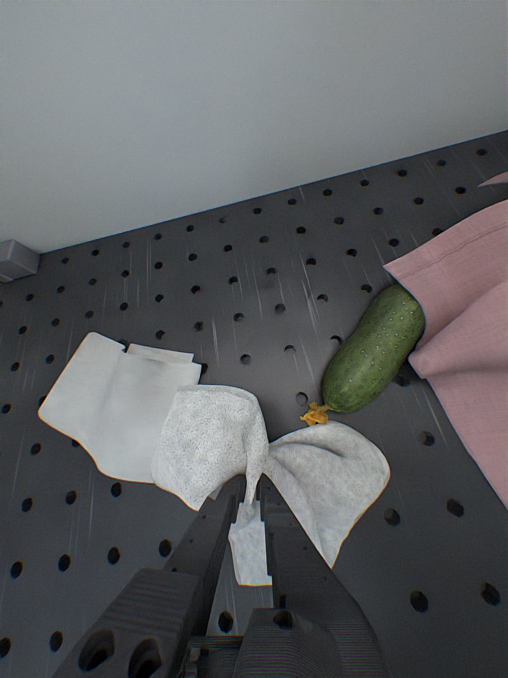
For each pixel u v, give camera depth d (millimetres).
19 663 181
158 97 199
